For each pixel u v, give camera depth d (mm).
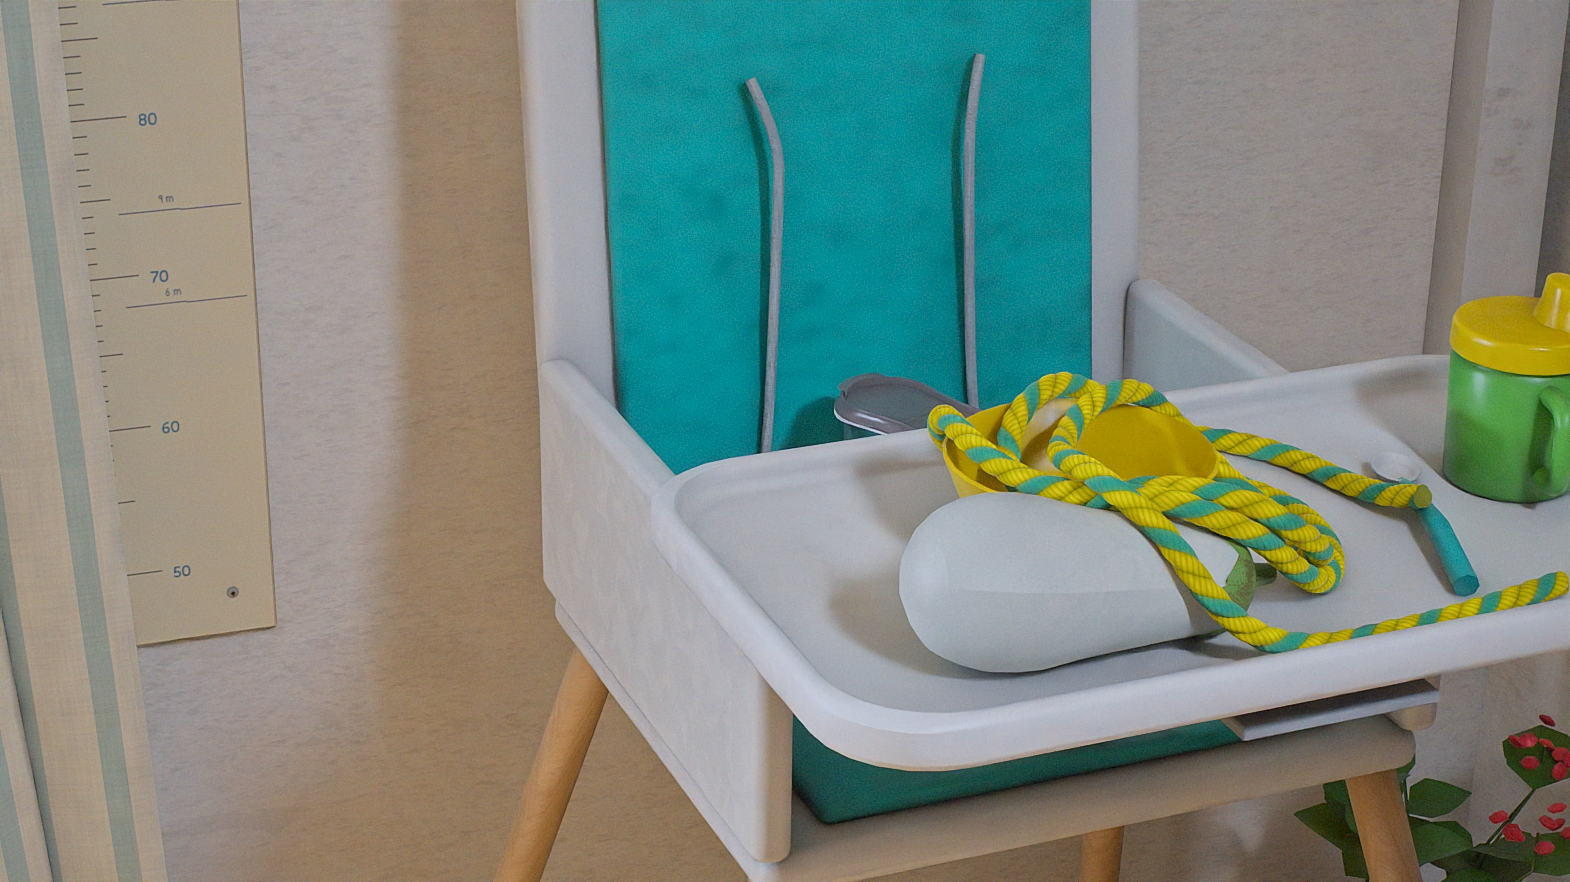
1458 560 1363
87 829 1874
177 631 1936
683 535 1374
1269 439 1485
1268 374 1693
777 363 1745
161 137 1801
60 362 1729
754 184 1708
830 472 1465
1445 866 2151
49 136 1670
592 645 1680
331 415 1925
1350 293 2144
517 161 1897
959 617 1247
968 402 1792
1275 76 2052
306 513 1947
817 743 1569
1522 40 2052
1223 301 2111
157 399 1868
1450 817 2376
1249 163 2073
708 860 2159
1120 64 1787
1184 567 1266
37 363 1727
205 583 1929
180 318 1851
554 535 1715
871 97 1720
